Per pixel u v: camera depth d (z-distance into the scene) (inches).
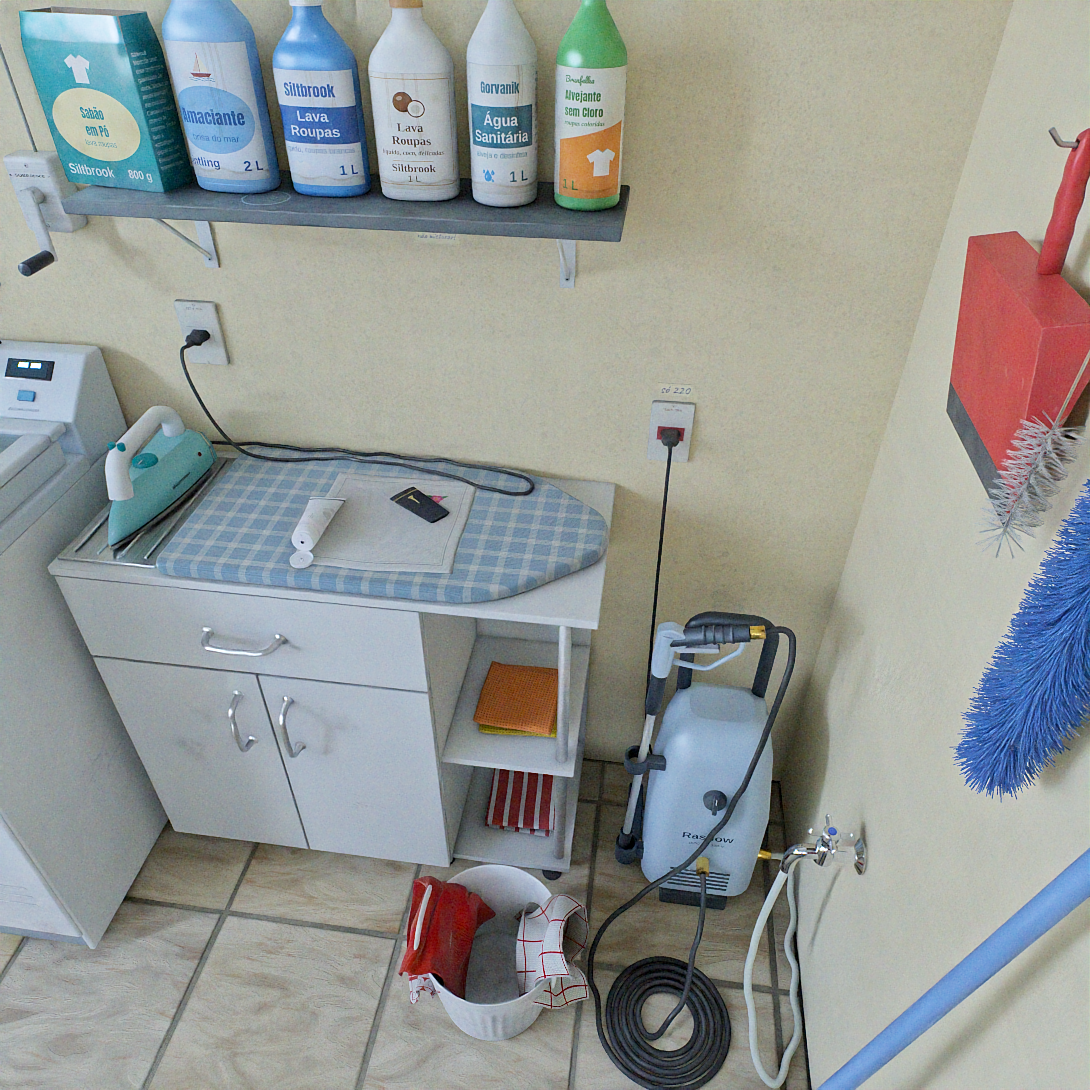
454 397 58.47
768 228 48.60
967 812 37.51
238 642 55.07
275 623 53.42
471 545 53.17
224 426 62.76
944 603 42.43
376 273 53.63
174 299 56.78
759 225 48.57
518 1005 56.29
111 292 57.12
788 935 66.77
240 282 55.33
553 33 44.05
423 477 59.32
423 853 68.09
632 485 60.95
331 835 68.34
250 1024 62.10
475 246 51.65
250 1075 59.42
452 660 62.25
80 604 54.91
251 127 44.12
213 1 41.00
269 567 51.33
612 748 79.82
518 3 43.43
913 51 42.35
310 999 63.52
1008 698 28.07
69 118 45.31
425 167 44.00
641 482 60.68
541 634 70.58
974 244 34.93
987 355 34.03
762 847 70.12
